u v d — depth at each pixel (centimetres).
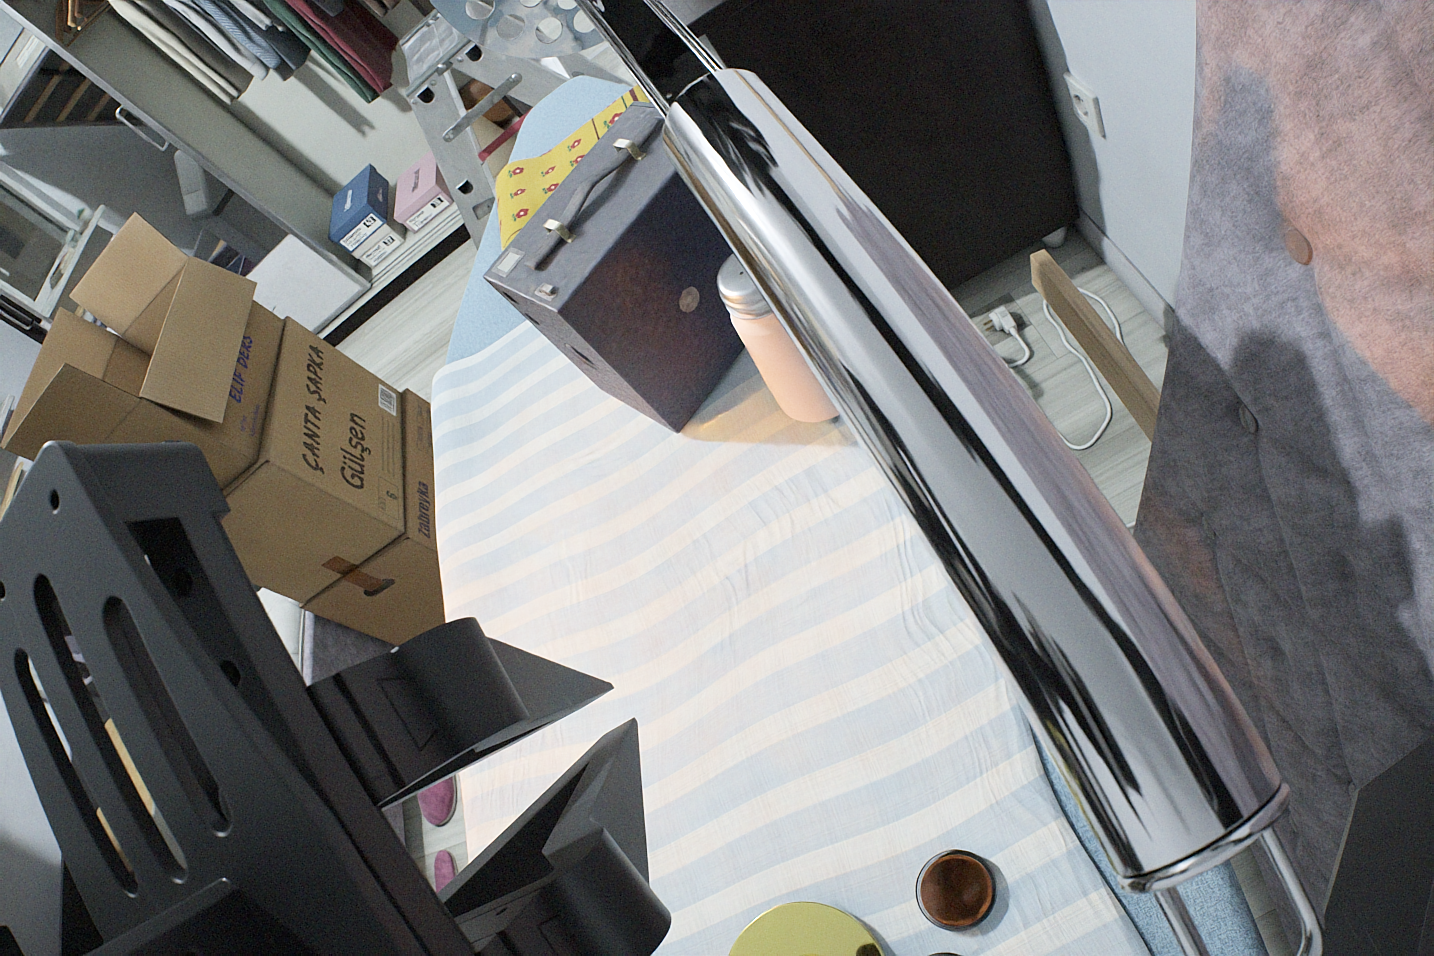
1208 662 6.4
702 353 48.1
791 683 39.2
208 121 243.8
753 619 42.0
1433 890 19.6
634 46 12.6
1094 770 6.5
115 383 136.6
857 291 8.5
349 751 10.0
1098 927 26.9
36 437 109.4
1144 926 26.1
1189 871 5.7
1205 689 6.2
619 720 43.6
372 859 9.2
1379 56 26.0
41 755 9.3
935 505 7.8
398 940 7.3
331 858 7.4
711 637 42.9
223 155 244.3
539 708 14.3
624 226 40.6
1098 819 6.5
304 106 266.4
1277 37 31.8
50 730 9.4
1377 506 41.2
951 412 7.7
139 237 127.1
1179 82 74.7
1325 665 53.6
